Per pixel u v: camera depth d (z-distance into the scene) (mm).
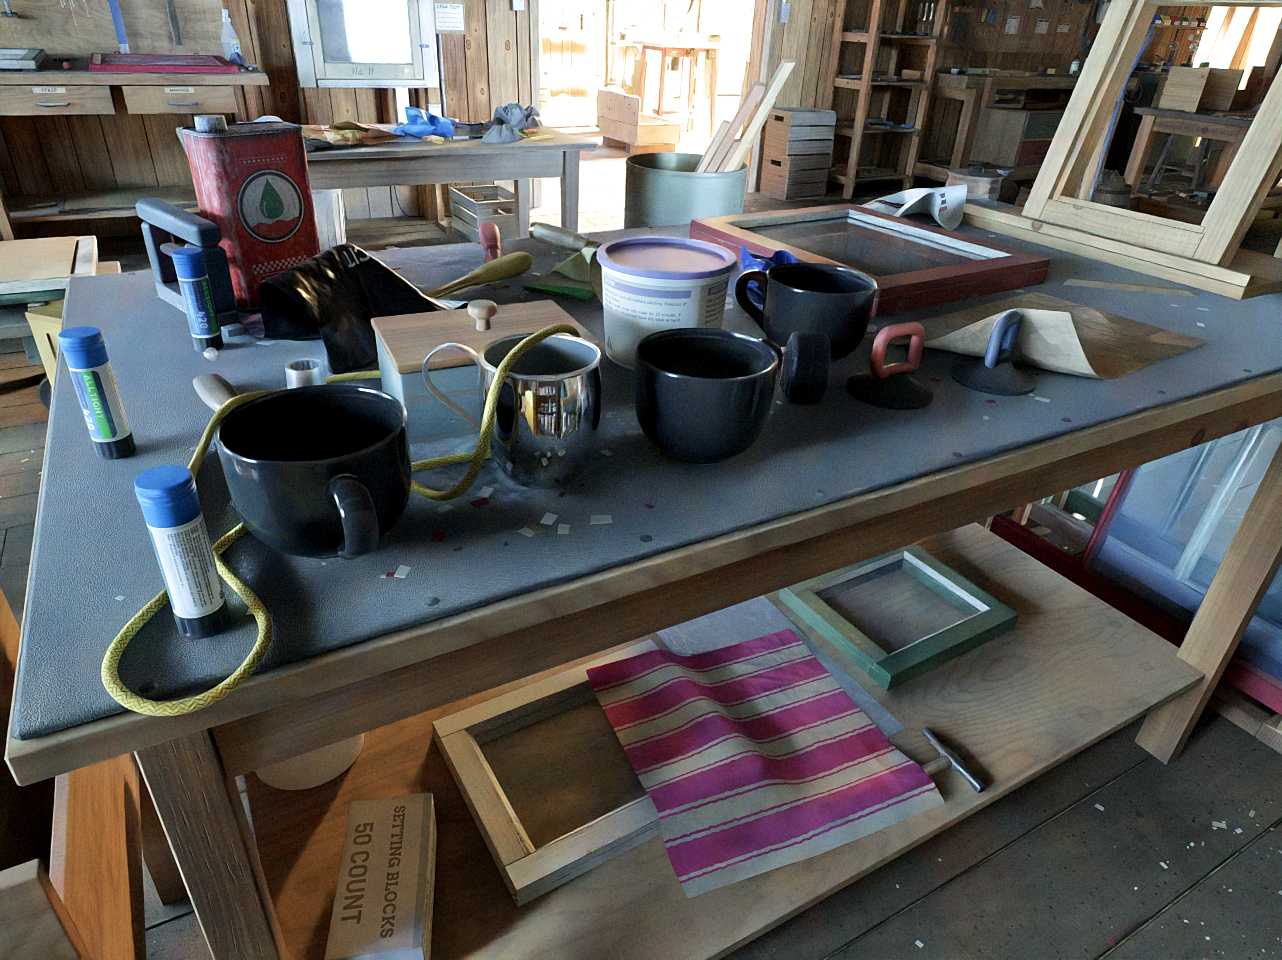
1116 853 1343
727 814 1104
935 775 1194
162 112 3467
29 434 2426
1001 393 772
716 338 658
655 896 1012
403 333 659
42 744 382
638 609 607
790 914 1006
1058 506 2194
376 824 993
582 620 583
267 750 499
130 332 819
